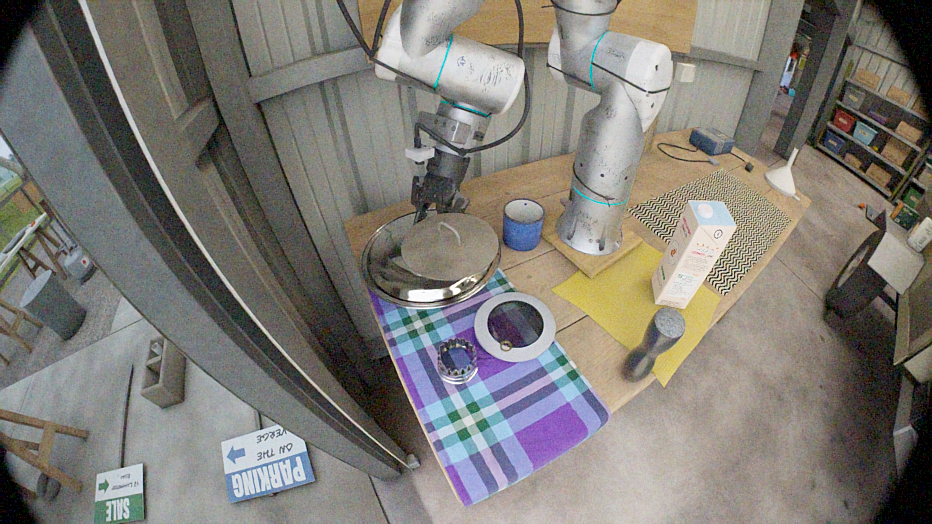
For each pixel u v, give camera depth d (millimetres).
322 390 466
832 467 695
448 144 507
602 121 467
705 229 410
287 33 529
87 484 780
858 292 984
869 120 2260
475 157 1008
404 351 530
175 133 214
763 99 1388
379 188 909
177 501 874
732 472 878
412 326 564
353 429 722
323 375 515
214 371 338
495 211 782
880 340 1027
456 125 491
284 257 900
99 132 145
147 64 161
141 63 151
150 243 210
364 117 751
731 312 1453
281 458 1081
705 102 1344
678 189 833
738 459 908
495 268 641
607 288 595
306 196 815
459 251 475
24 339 1417
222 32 381
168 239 241
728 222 397
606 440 1111
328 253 969
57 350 1380
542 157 1104
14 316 1636
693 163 957
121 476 859
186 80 467
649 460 1015
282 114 645
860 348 1050
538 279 624
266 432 1158
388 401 1308
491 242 491
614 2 345
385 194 930
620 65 386
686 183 859
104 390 1214
